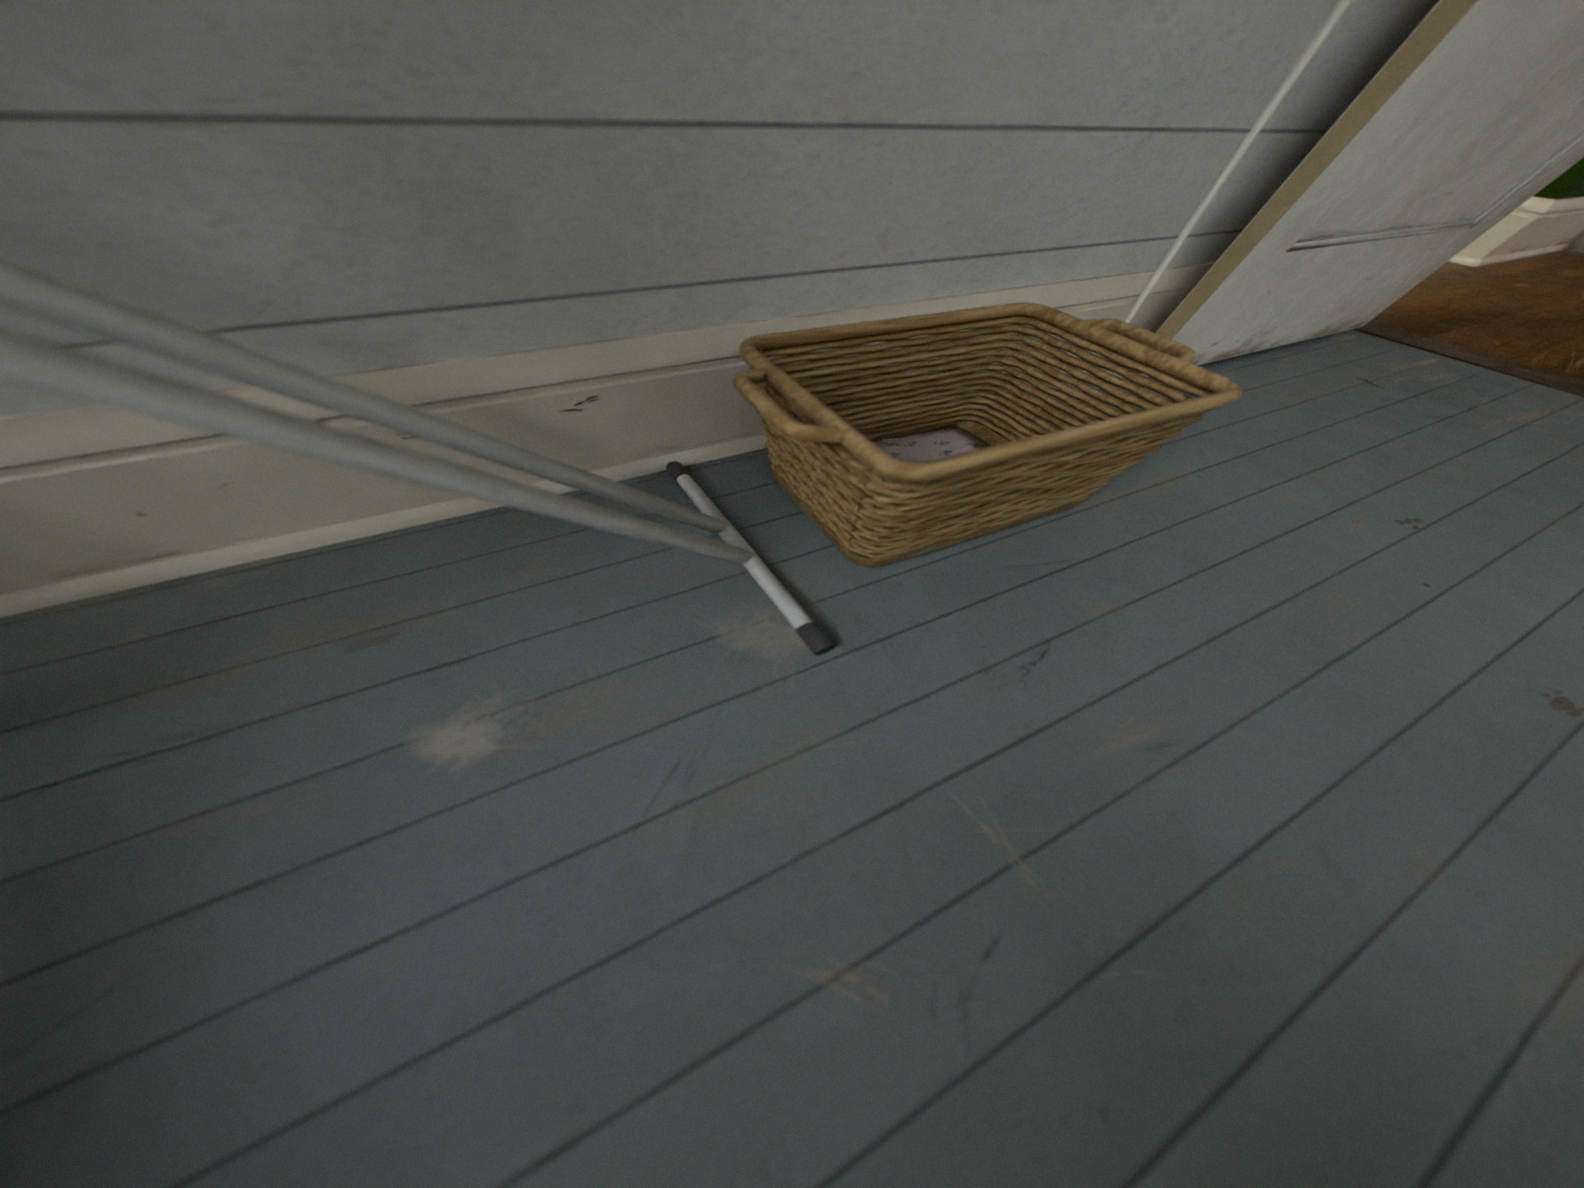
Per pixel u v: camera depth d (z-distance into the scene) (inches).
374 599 16.68
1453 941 11.26
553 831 12.02
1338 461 25.58
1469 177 25.48
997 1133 8.93
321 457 7.65
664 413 19.88
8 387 11.50
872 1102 9.13
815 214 15.69
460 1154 8.49
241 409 6.70
